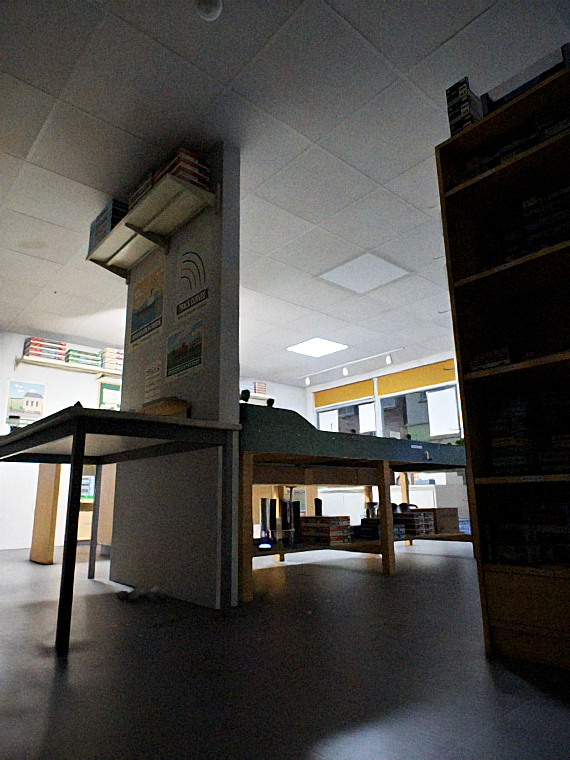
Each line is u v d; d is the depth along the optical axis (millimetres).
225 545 2058
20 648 1622
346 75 2324
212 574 2215
